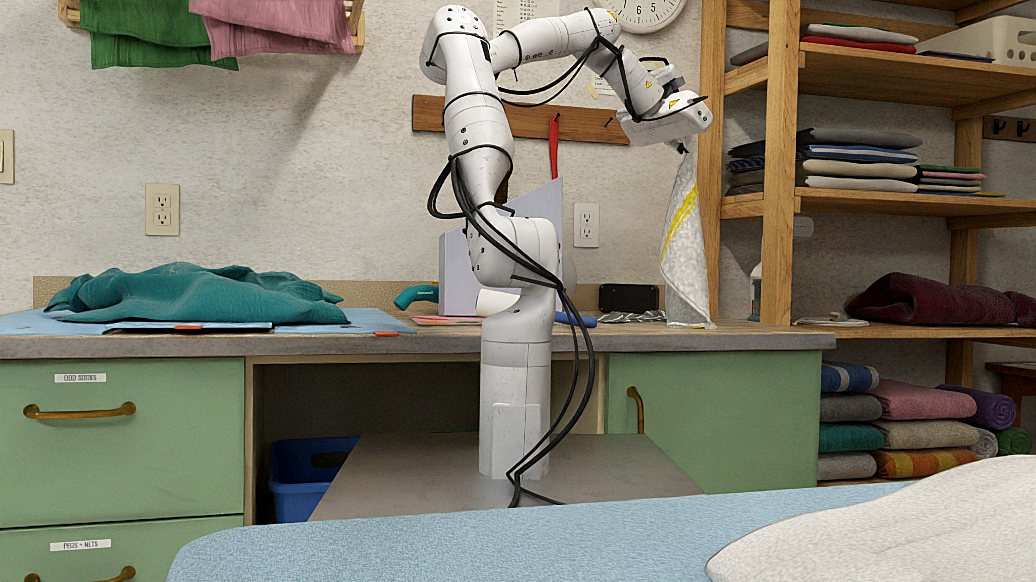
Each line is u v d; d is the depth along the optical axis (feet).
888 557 0.841
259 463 5.104
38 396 3.767
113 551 3.885
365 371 6.172
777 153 5.785
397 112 6.210
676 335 4.583
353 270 6.167
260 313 4.238
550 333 3.346
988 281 7.879
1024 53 6.862
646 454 3.752
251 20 4.796
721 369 4.771
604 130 6.629
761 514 1.226
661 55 6.807
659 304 6.826
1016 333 6.412
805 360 4.931
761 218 7.141
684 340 4.598
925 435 6.247
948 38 6.873
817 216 7.302
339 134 6.095
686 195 5.095
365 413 6.185
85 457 3.833
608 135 6.640
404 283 6.214
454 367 6.366
